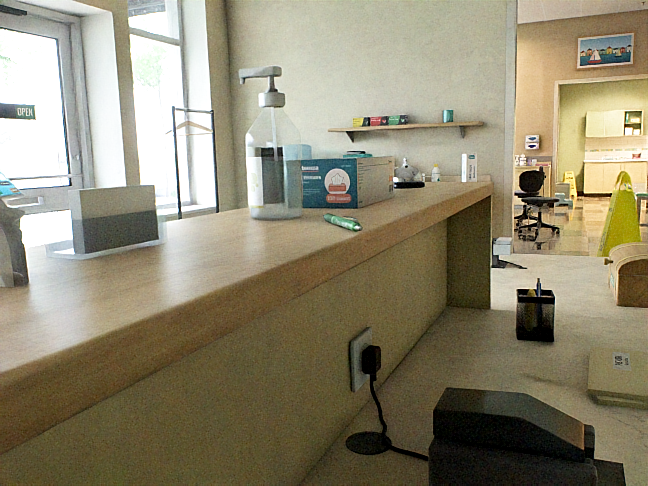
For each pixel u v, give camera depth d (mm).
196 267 434
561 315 1470
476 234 1531
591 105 13749
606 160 13295
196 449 542
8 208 397
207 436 558
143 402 473
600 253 4846
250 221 737
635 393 950
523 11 10322
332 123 4943
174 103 5106
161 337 307
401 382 1071
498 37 4315
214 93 5065
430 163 4657
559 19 10998
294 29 4956
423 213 823
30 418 234
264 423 662
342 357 880
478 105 4444
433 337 1326
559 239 7455
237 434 609
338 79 4864
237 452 610
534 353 1202
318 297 790
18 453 367
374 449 830
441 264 1513
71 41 4048
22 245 386
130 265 451
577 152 14019
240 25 5156
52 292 364
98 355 266
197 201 5222
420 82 4594
